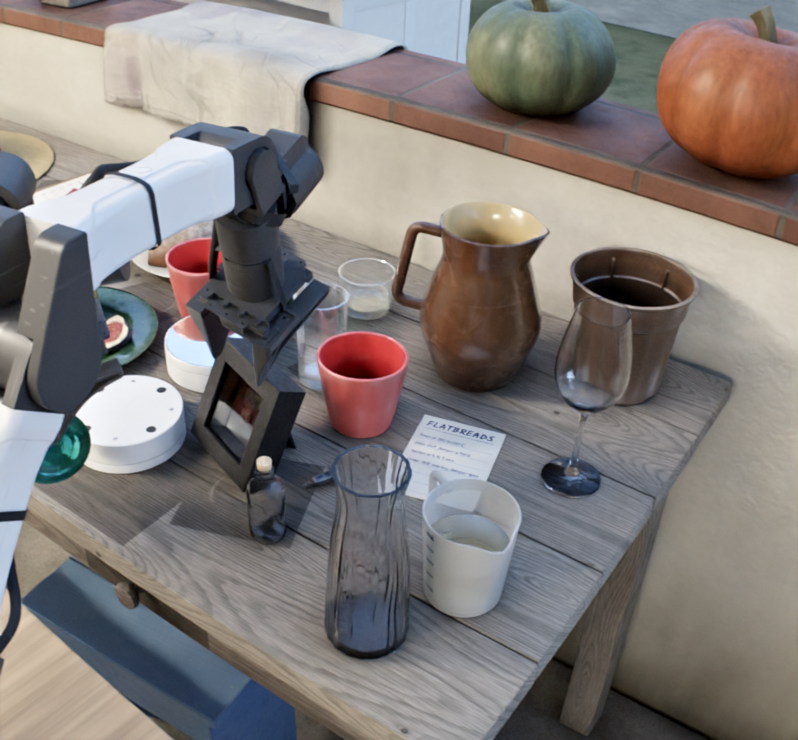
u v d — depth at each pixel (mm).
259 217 825
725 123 1137
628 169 1244
